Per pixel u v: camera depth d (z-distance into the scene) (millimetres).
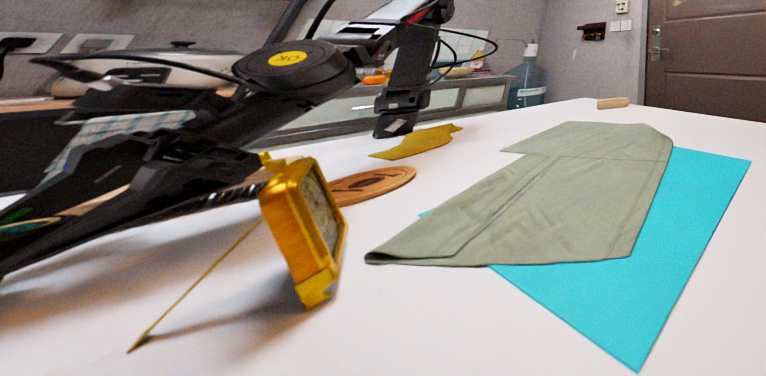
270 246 226
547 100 1711
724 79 1063
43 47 766
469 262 204
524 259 207
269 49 272
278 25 886
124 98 206
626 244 222
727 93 1038
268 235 240
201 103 241
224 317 165
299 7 1132
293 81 272
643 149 444
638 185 322
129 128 654
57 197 209
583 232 238
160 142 228
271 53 270
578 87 1573
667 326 158
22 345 149
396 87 534
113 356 144
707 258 211
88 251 221
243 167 226
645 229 244
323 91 302
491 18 1781
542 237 231
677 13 1315
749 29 1070
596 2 1745
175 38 924
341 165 392
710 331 155
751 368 137
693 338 151
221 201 291
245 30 1036
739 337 152
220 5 1005
